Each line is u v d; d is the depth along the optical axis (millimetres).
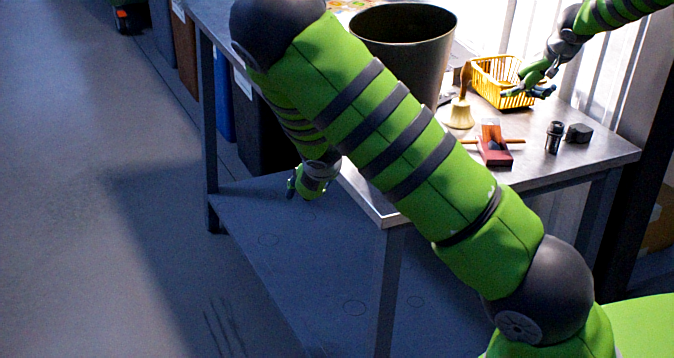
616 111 1898
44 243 2829
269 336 2490
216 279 2709
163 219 2988
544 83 1919
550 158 1759
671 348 1046
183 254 2816
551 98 2020
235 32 776
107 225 2938
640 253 2612
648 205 1945
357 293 2417
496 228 781
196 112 3729
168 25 3969
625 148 1817
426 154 776
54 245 2822
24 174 3197
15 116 3592
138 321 2518
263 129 3021
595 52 1916
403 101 780
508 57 2222
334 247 2606
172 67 4114
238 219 2710
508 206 792
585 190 2044
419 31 1734
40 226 2912
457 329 2309
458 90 2032
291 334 2503
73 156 3333
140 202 3075
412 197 786
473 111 1935
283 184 2914
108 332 2472
